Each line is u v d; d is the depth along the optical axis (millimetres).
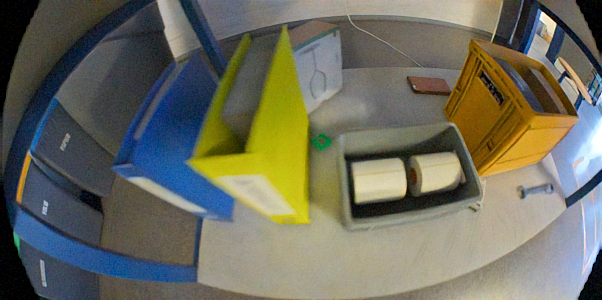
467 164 318
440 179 332
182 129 304
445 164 335
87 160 748
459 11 1280
